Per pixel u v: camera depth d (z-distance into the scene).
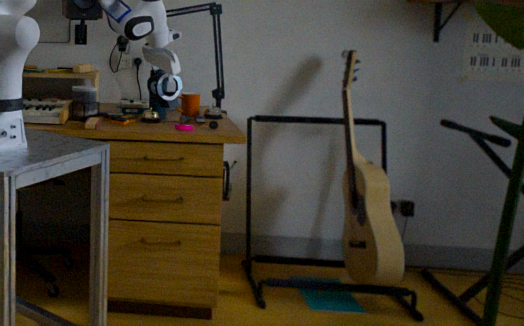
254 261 2.619
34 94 2.776
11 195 1.360
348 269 2.333
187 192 1.994
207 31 2.624
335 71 2.562
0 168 1.366
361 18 2.521
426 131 2.533
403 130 2.547
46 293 2.291
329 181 2.618
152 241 2.031
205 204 1.989
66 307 2.180
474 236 2.552
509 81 2.461
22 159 1.457
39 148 1.585
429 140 2.536
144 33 1.927
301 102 2.598
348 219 2.344
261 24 2.586
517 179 0.730
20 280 2.404
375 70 2.537
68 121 2.183
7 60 1.559
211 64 2.638
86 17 2.453
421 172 2.555
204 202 1.989
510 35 0.870
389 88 2.536
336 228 2.636
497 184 2.514
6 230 1.356
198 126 2.103
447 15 2.469
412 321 2.101
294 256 2.664
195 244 2.010
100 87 2.725
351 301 2.239
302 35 2.565
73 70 2.470
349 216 2.334
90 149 1.591
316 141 2.607
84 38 2.707
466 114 2.502
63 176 2.800
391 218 2.133
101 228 1.664
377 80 2.540
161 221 2.043
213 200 1.984
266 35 2.588
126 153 2.010
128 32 1.918
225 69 2.631
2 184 1.340
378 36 2.519
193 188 1.989
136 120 2.195
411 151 2.552
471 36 2.463
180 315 2.110
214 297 2.021
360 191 2.225
